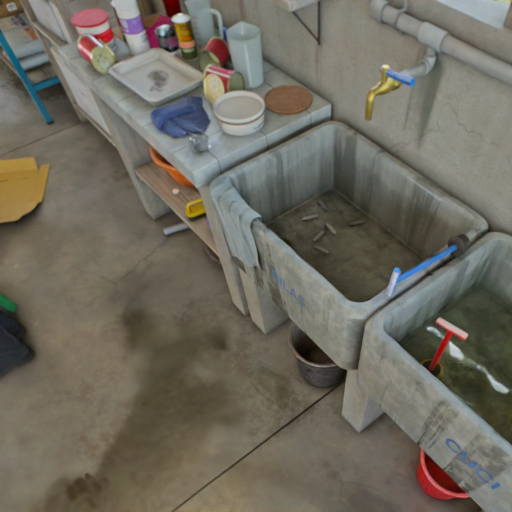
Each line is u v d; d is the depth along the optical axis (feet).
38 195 8.041
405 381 3.338
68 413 5.903
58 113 9.338
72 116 9.280
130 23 4.931
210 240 5.995
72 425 5.817
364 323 3.551
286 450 5.630
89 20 5.008
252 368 6.228
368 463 5.540
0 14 9.449
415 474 5.468
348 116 4.719
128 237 7.515
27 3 7.300
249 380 6.133
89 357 6.335
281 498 5.332
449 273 3.672
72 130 9.036
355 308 3.469
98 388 6.086
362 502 5.303
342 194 5.324
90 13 5.093
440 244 4.494
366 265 4.777
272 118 4.622
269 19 4.780
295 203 5.178
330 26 4.173
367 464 5.534
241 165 4.347
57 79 8.691
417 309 3.731
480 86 3.374
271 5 4.625
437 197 4.149
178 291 6.924
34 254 7.335
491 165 3.710
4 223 7.704
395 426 5.783
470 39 3.221
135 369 6.231
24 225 7.676
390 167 4.392
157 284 6.997
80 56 5.276
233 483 5.425
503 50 3.087
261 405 5.943
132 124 4.802
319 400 5.997
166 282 7.017
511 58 3.077
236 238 4.372
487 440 2.944
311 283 3.645
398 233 4.928
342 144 4.764
